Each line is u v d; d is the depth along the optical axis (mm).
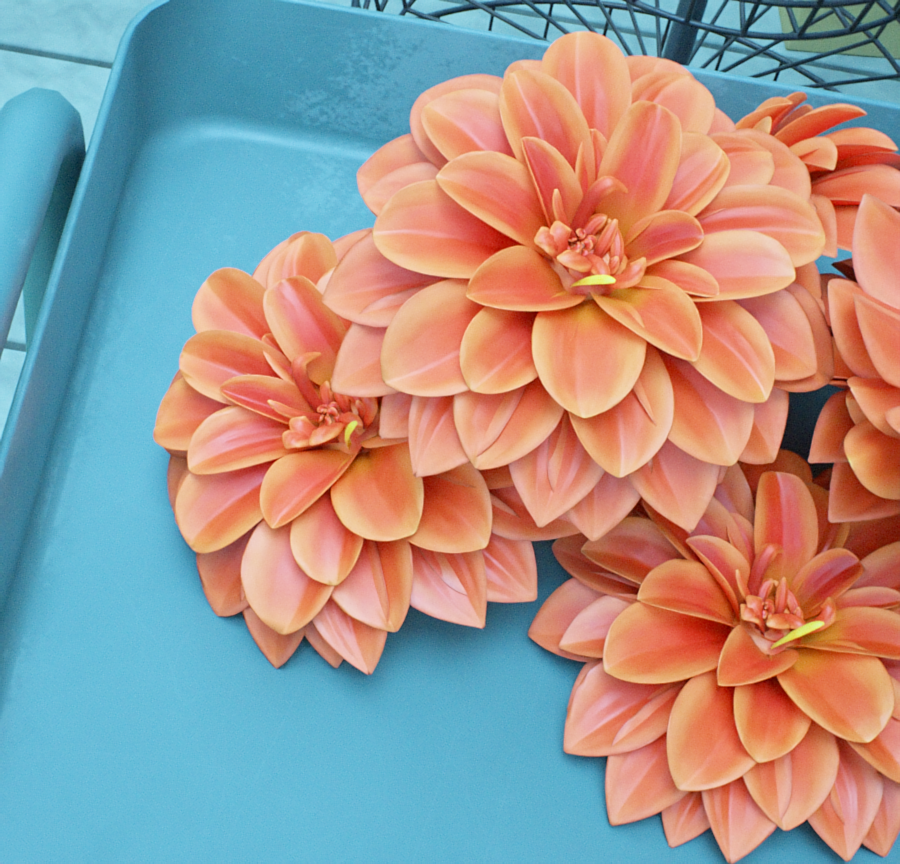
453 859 503
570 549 542
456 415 459
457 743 522
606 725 517
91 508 548
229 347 520
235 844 498
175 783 505
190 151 628
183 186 619
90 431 563
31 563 534
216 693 521
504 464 457
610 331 458
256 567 504
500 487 489
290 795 507
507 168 465
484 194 465
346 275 480
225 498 516
